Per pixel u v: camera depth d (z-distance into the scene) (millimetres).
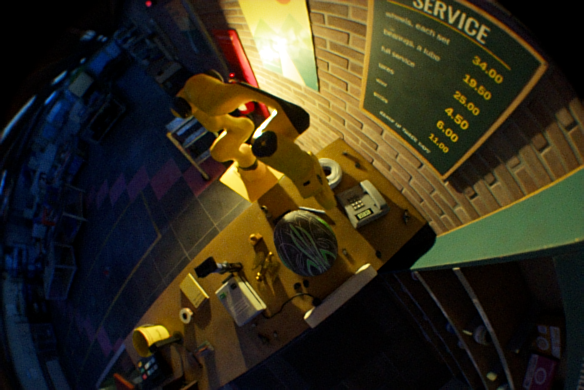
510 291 429
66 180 2781
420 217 917
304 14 351
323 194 540
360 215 899
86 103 1851
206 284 1049
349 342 1791
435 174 634
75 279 2646
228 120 701
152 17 648
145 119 2716
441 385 1565
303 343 1855
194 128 2385
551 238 143
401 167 794
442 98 337
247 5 383
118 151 2751
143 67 1885
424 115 446
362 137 862
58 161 2444
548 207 174
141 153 2552
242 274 1023
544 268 298
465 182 512
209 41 872
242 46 783
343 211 980
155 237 2261
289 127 438
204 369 1003
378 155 877
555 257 133
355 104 693
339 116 862
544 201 194
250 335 984
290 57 666
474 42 109
